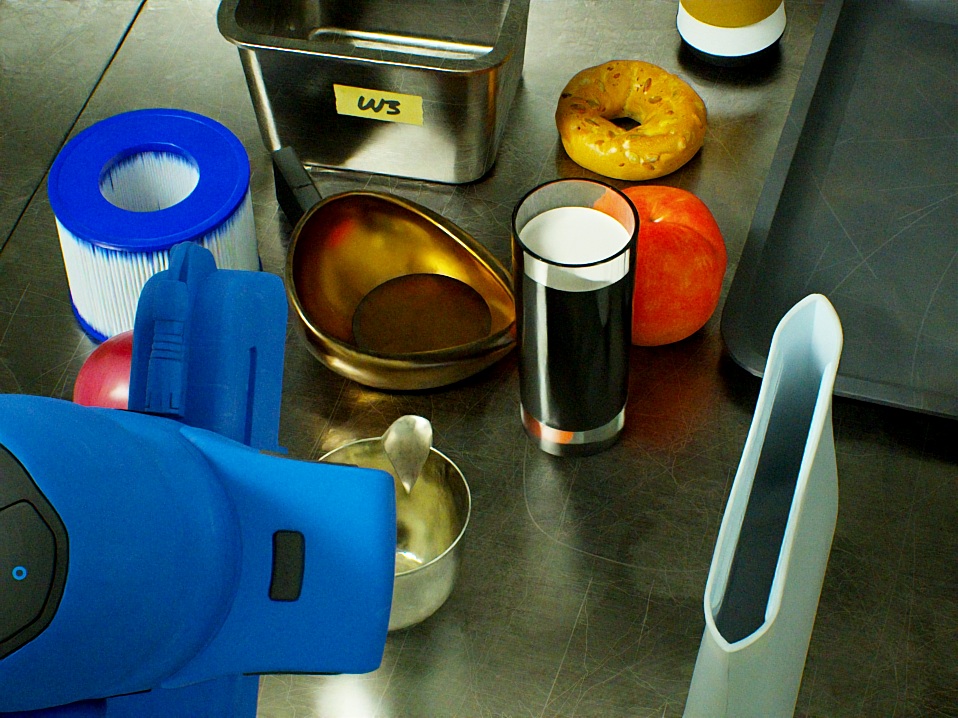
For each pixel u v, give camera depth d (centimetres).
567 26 145.7
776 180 133.2
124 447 66.5
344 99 132.1
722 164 137.1
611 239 115.9
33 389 126.0
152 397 78.9
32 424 62.7
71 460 62.6
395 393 125.5
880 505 119.9
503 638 114.6
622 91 138.3
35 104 141.5
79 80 142.9
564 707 111.9
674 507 120.0
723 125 139.4
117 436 66.9
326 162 136.5
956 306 128.8
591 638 114.6
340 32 144.9
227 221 123.7
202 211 123.4
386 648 114.3
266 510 73.9
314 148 135.8
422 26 143.7
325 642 74.0
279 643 73.8
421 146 133.8
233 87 142.3
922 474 121.2
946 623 114.9
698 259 122.6
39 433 62.4
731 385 125.5
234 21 130.6
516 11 130.8
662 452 122.5
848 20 143.9
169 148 127.3
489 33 143.0
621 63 139.1
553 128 139.4
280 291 86.1
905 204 134.2
